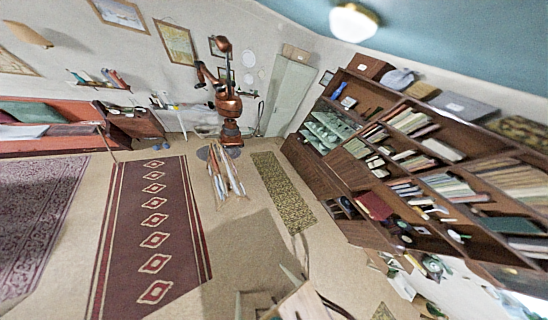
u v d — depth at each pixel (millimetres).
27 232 1130
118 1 1046
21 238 1098
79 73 1349
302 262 1575
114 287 1062
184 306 1099
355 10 556
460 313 1339
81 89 1469
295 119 2817
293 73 1829
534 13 281
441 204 1210
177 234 1416
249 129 2974
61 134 1422
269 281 1367
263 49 1724
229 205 1802
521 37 362
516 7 284
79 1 997
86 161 1664
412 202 1226
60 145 1478
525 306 1074
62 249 1123
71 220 1261
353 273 1653
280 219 1873
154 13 1165
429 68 1052
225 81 1571
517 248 817
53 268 1044
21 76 1236
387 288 1645
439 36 534
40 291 960
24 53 1126
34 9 966
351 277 1615
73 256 1114
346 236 1877
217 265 1337
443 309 1459
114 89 1572
